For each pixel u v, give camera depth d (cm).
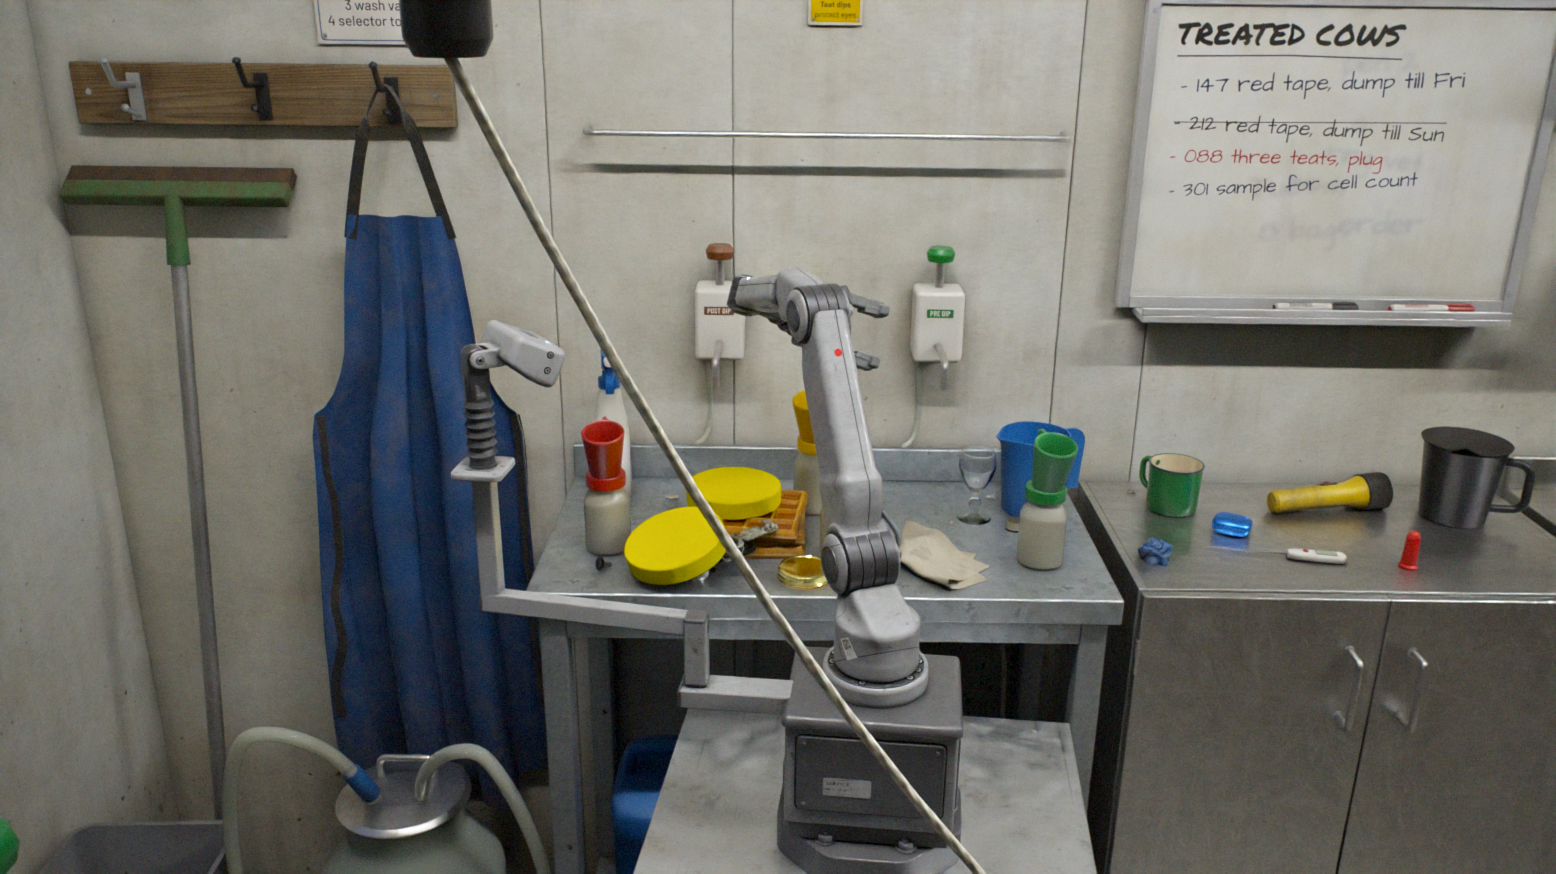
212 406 216.5
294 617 230.7
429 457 215.2
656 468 218.1
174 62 195.0
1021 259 206.6
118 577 222.4
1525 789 190.6
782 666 233.6
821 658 151.7
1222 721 186.8
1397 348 211.4
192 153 201.6
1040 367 213.0
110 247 207.0
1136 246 204.2
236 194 197.4
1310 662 183.2
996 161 201.1
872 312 181.8
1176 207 201.9
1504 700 185.2
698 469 218.1
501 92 197.9
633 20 194.0
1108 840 196.7
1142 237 203.6
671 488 214.5
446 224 199.2
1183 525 202.4
